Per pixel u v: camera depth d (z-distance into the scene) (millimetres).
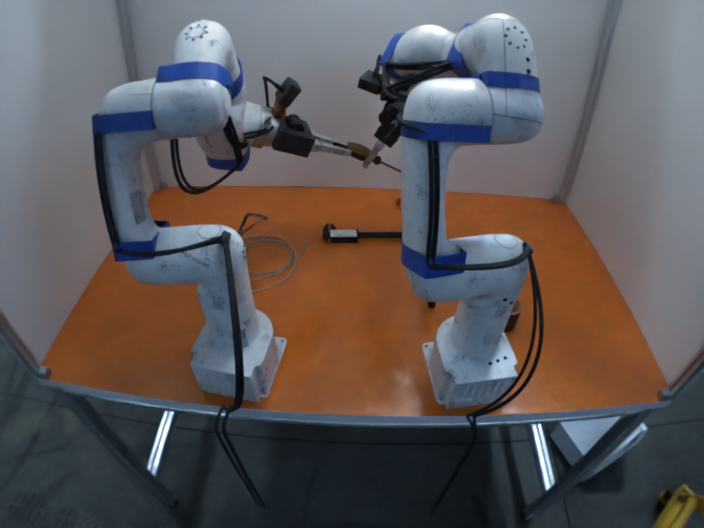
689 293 622
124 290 831
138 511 1134
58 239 722
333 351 733
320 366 707
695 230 607
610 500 1182
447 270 482
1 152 537
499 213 1094
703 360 554
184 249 462
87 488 1163
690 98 594
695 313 602
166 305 803
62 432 1313
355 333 766
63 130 698
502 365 622
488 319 567
